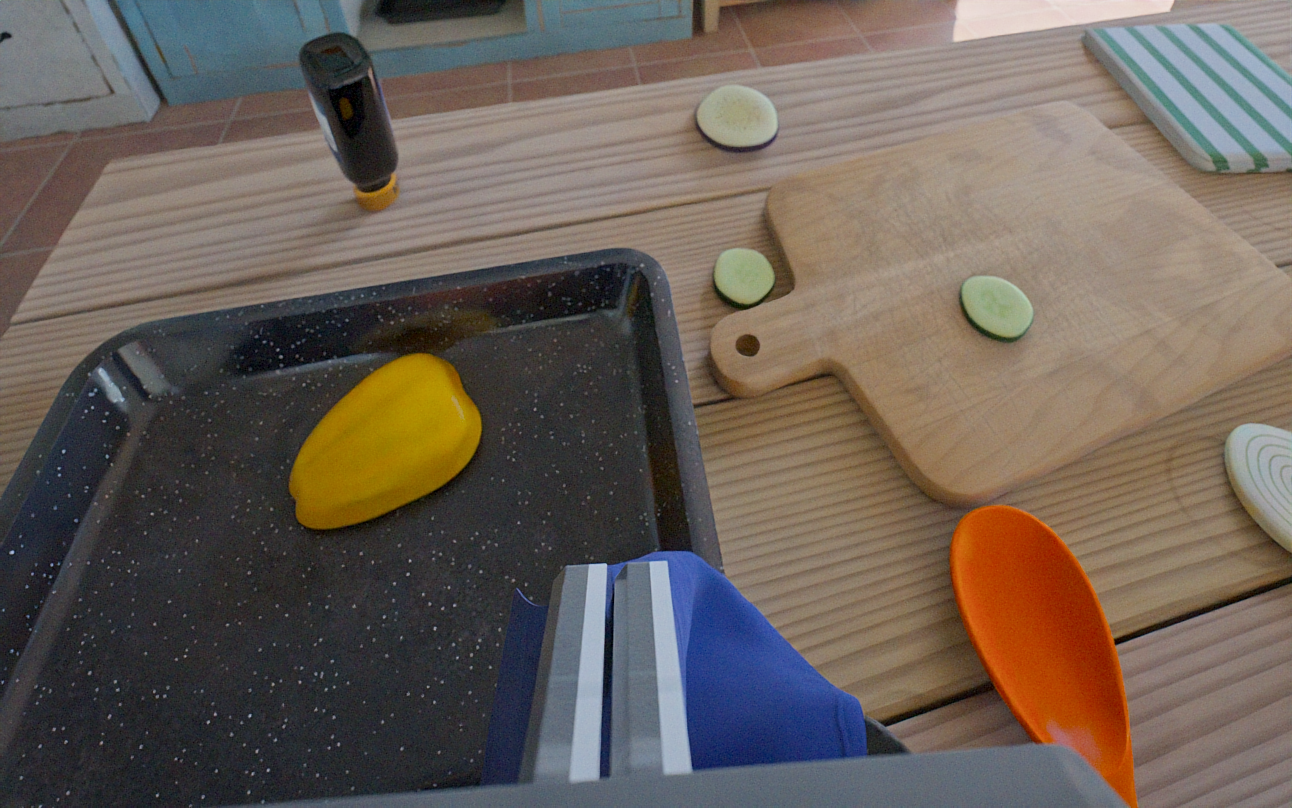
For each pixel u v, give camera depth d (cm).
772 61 214.1
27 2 164.4
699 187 58.2
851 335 45.5
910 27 230.6
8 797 29.5
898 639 34.3
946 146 60.0
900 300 47.7
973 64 72.6
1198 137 61.9
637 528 37.8
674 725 8.8
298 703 32.0
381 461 38.1
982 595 35.3
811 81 69.9
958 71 71.6
